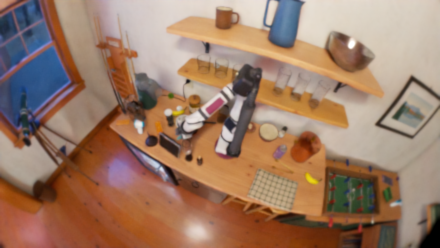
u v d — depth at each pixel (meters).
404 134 0.538
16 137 0.715
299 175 0.833
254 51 0.598
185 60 1.137
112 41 1.390
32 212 0.615
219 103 0.607
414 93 0.413
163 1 0.917
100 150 1.734
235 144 0.730
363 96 0.665
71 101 1.468
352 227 0.689
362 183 0.759
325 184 0.815
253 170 0.891
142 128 1.105
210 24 0.769
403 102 0.490
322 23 0.606
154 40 1.154
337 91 0.748
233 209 1.333
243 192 0.777
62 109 1.349
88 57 1.585
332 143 0.967
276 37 0.598
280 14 0.547
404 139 0.563
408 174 0.516
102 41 1.441
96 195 1.239
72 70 1.392
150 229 1.081
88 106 1.746
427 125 0.372
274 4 0.670
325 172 0.899
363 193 0.684
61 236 0.630
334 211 0.657
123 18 1.161
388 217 0.392
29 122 0.733
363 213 0.544
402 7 0.304
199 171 0.884
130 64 1.499
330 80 0.739
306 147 0.819
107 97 2.058
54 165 1.215
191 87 1.271
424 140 0.409
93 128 1.877
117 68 1.637
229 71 0.970
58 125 1.304
